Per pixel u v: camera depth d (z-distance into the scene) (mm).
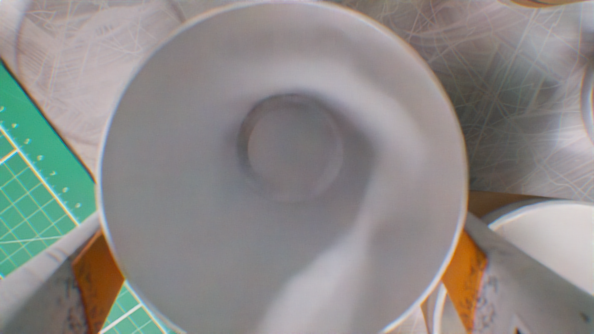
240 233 175
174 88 126
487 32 220
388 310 116
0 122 219
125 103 106
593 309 78
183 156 156
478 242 103
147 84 111
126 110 109
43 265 90
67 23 217
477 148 227
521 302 84
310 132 222
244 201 204
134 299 231
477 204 165
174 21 217
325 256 162
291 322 127
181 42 107
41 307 82
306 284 147
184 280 127
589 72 219
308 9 105
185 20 218
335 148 224
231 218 180
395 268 128
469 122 226
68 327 91
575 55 222
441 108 108
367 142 182
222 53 129
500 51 222
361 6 218
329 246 168
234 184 207
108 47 218
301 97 221
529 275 88
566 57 222
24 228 226
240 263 154
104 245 108
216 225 166
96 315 102
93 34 218
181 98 135
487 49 221
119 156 113
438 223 118
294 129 221
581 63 223
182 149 154
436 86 104
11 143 220
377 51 115
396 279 124
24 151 221
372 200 168
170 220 139
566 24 220
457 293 111
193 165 166
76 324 95
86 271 98
